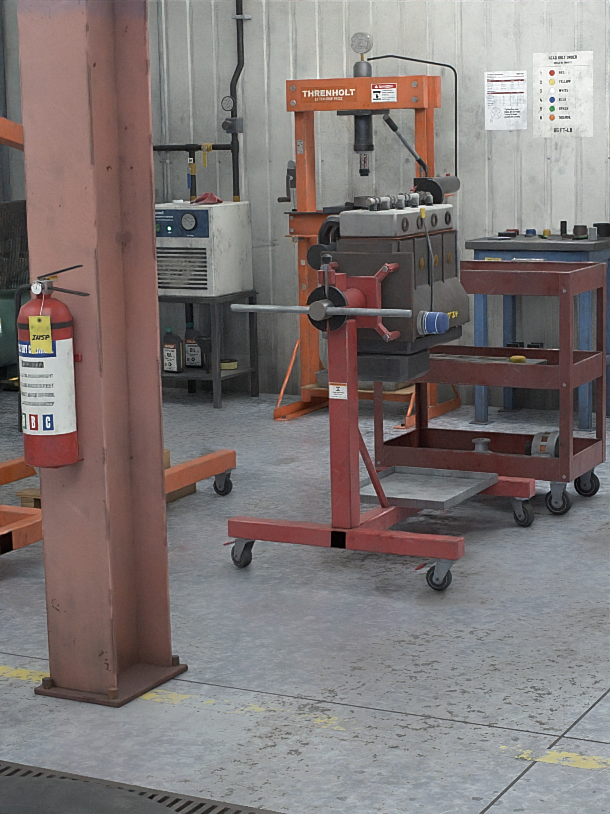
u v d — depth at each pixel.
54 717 4.205
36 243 4.194
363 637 4.801
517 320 8.460
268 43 8.854
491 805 3.601
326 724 4.112
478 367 6.228
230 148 8.866
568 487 6.675
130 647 4.525
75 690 4.354
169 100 9.178
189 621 4.995
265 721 4.144
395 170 8.627
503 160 8.355
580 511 6.266
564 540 5.843
